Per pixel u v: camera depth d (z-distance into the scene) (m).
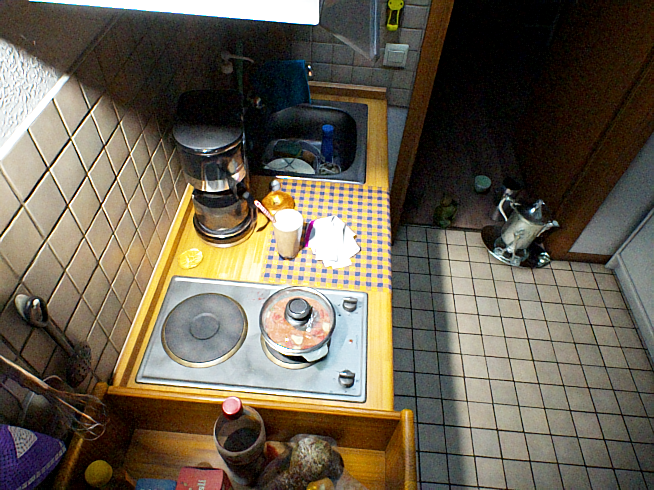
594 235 2.275
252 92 1.740
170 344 1.037
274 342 0.975
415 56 1.638
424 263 2.352
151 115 1.043
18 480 0.597
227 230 1.213
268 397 0.984
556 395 1.930
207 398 0.850
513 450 1.775
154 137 1.068
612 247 2.332
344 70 1.698
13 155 0.609
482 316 2.163
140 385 0.986
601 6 2.109
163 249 1.178
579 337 2.118
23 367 0.668
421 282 2.272
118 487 0.920
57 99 0.692
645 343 2.117
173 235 1.212
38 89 0.656
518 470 1.729
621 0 1.957
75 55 0.738
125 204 0.948
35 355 0.693
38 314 0.682
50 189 0.694
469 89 3.469
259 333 1.078
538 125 2.669
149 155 1.052
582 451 1.787
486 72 3.649
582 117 2.189
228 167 1.053
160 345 1.045
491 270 2.347
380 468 0.970
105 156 0.850
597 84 2.085
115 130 0.881
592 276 2.357
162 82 1.085
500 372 1.983
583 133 2.168
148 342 1.045
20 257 0.640
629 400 1.933
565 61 2.409
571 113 2.298
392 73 1.694
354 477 0.956
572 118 2.283
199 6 0.457
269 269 1.204
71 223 0.759
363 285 1.187
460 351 2.039
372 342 1.083
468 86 3.496
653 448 1.809
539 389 1.942
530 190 2.700
